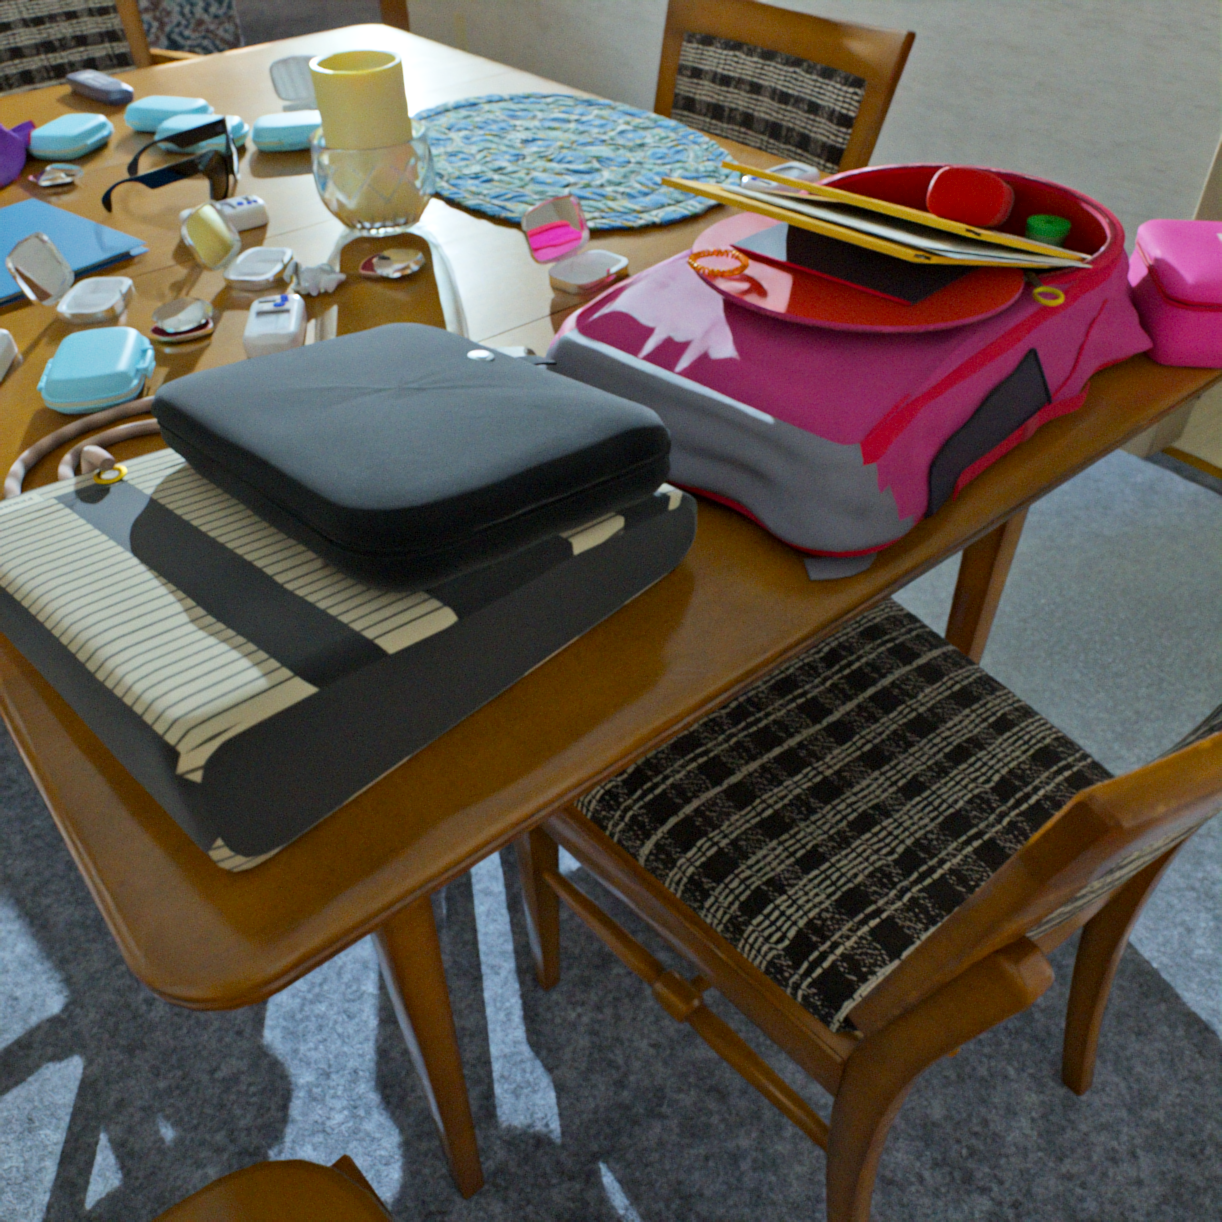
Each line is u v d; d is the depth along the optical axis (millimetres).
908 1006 660
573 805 970
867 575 710
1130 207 1946
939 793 922
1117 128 1906
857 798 922
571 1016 1263
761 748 966
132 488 700
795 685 1027
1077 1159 1126
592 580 645
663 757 962
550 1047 1235
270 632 545
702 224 1180
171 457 748
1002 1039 1227
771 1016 843
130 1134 1173
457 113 1503
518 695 634
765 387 749
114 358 908
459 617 569
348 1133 1167
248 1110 1190
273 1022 1268
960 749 960
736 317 815
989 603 1174
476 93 1593
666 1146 1148
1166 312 886
